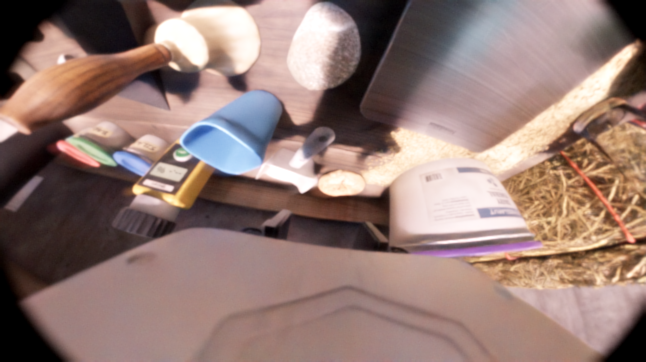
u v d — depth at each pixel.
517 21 0.052
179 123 0.195
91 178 0.253
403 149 0.220
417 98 0.131
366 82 0.138
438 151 0.216
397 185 0.278
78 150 0.163
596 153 0.128
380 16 0.081
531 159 0.197
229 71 0.120
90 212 0.213
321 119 0.187
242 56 0.105
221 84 0.142
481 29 0.065
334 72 0.114
